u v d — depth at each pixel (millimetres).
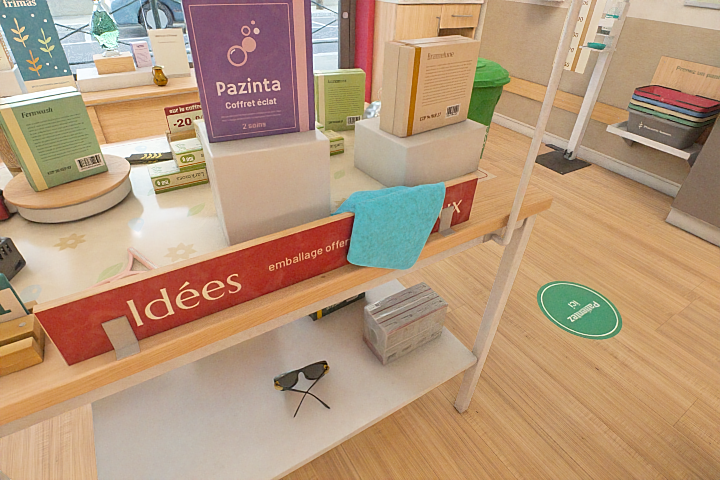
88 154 651
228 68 470
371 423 899
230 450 827
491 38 3263
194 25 431
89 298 383
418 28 3021
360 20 3155
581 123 2692
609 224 2146
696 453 1110
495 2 3126
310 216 592
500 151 2947
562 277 1760
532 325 1517
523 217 734
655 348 1435
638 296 1669
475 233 671
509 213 700
